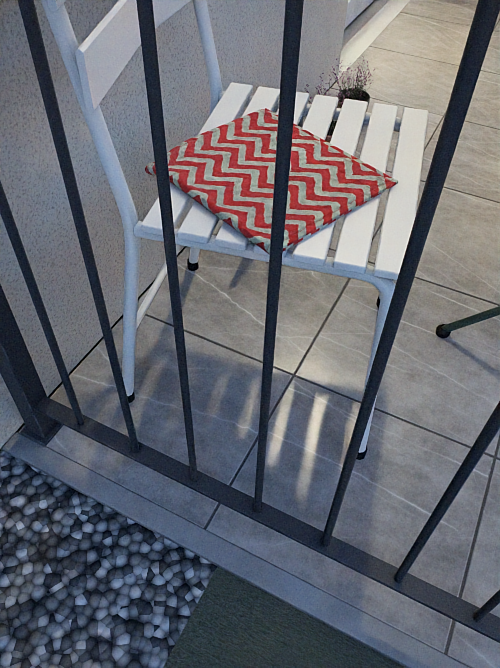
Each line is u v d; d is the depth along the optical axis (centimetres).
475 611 78.6
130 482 100.9
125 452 93.8
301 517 97.3
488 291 134.7
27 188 87.8
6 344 87.0
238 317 127.7
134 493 99.6
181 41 110.6
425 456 105.4
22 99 80.8
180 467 92.2
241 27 129.7
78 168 96.7
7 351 87.8
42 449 104.9
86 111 66.5
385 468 103.7
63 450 104.9
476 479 102.6
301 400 113.2
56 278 101.9
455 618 78.0
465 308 130.8
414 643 84.8
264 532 95.4
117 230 113.9
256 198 79.2
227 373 117.3
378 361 52.2
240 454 105.0
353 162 85.6
